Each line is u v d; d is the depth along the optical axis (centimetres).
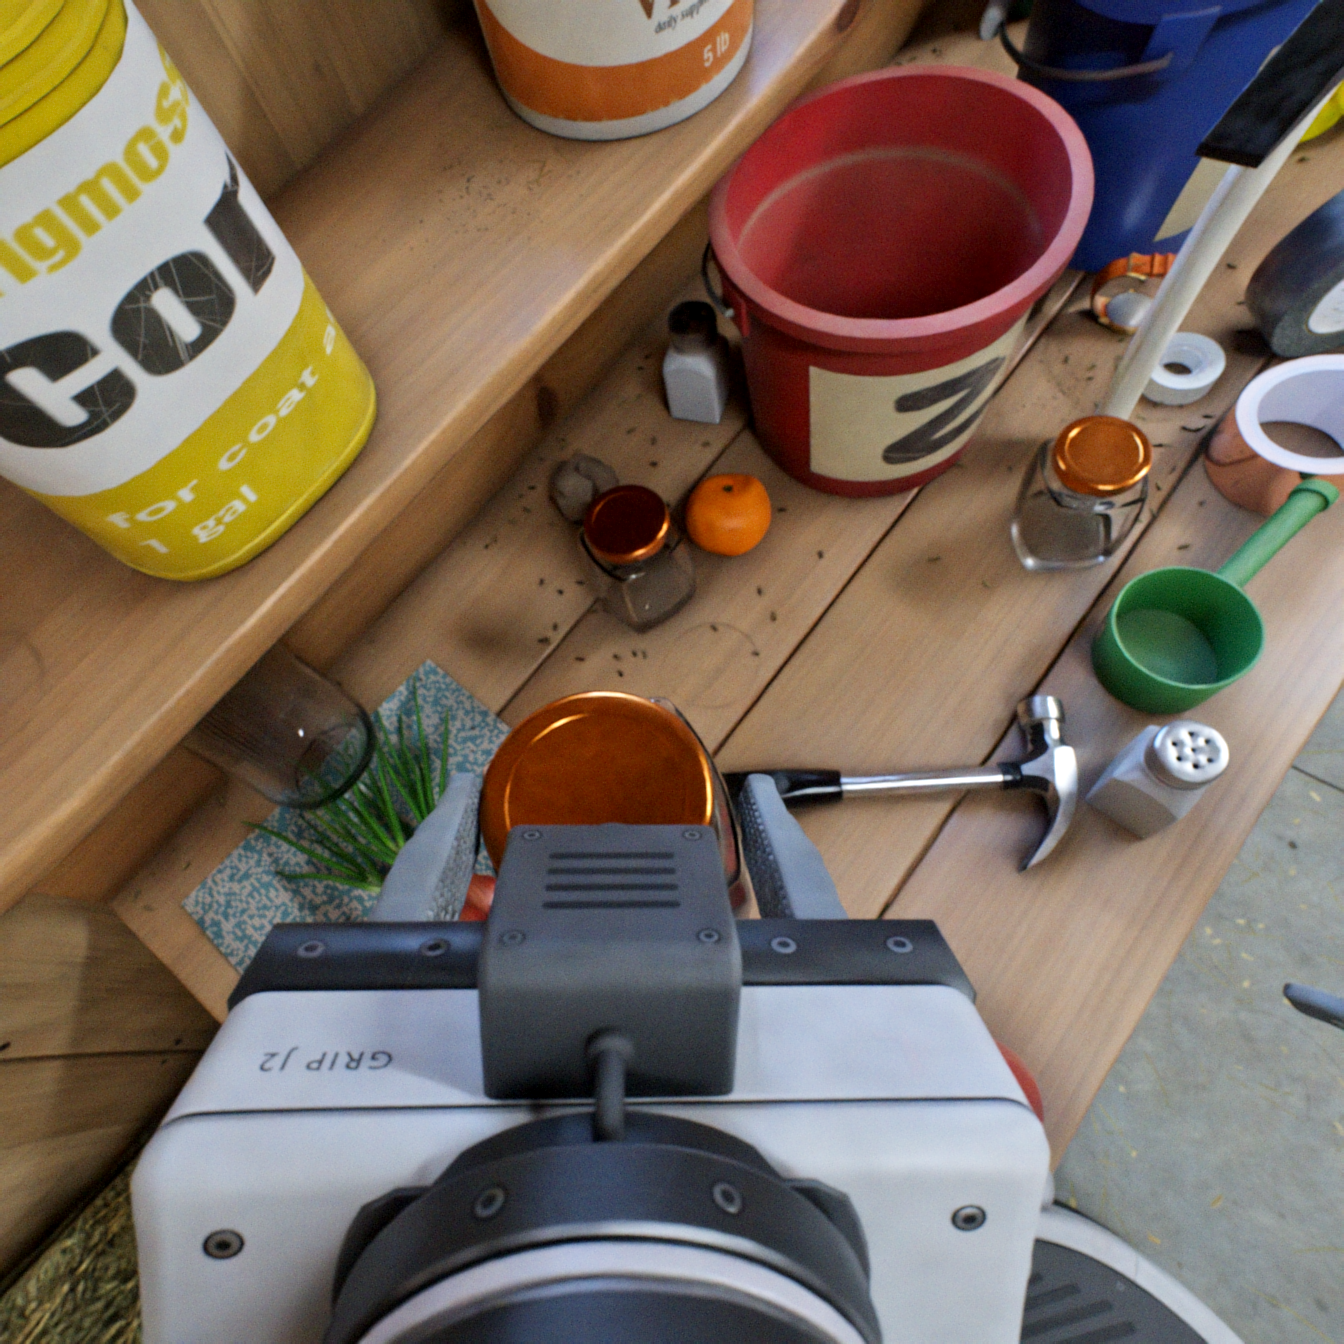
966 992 13.0
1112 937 55.9
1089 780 59.9
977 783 58.9
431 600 73.1
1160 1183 125.5
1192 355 70.5
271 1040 11.6
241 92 45.8
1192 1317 99.9
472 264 44.8
